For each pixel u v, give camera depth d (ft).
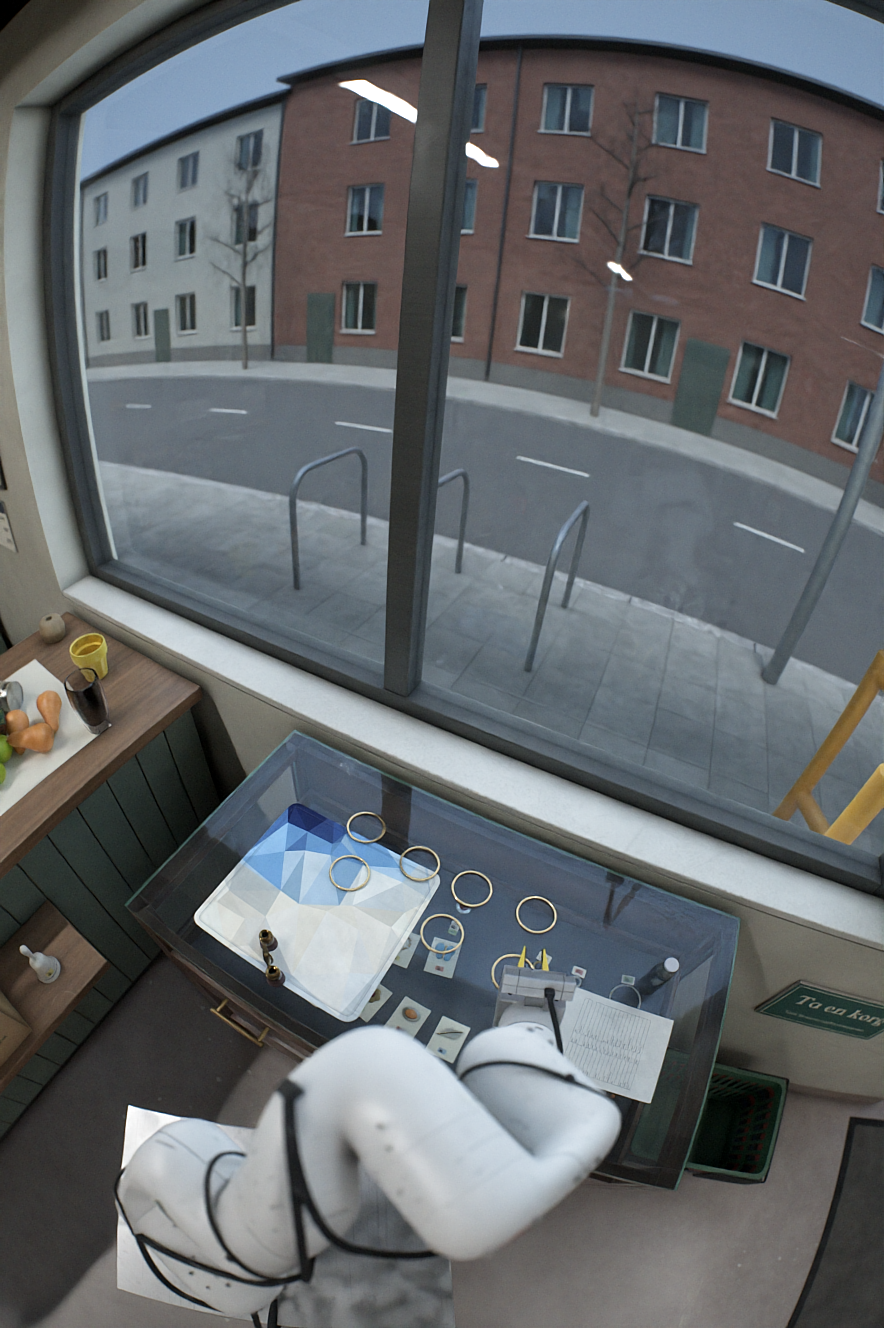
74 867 3.385
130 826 3.951
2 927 2.745
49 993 2.593
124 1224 1.180
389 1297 1.137
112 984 4.060
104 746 3.454
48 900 3.142
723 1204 2.935
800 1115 3.569
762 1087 3.374
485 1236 0.554
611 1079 1.994
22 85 1.318
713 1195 3.049
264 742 4.168
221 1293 0.641
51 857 3.141
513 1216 0.581
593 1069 2.041
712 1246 2.553
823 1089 3.568
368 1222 1.445
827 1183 2.762
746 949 2.918
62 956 2.834
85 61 1.312
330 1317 1.017
